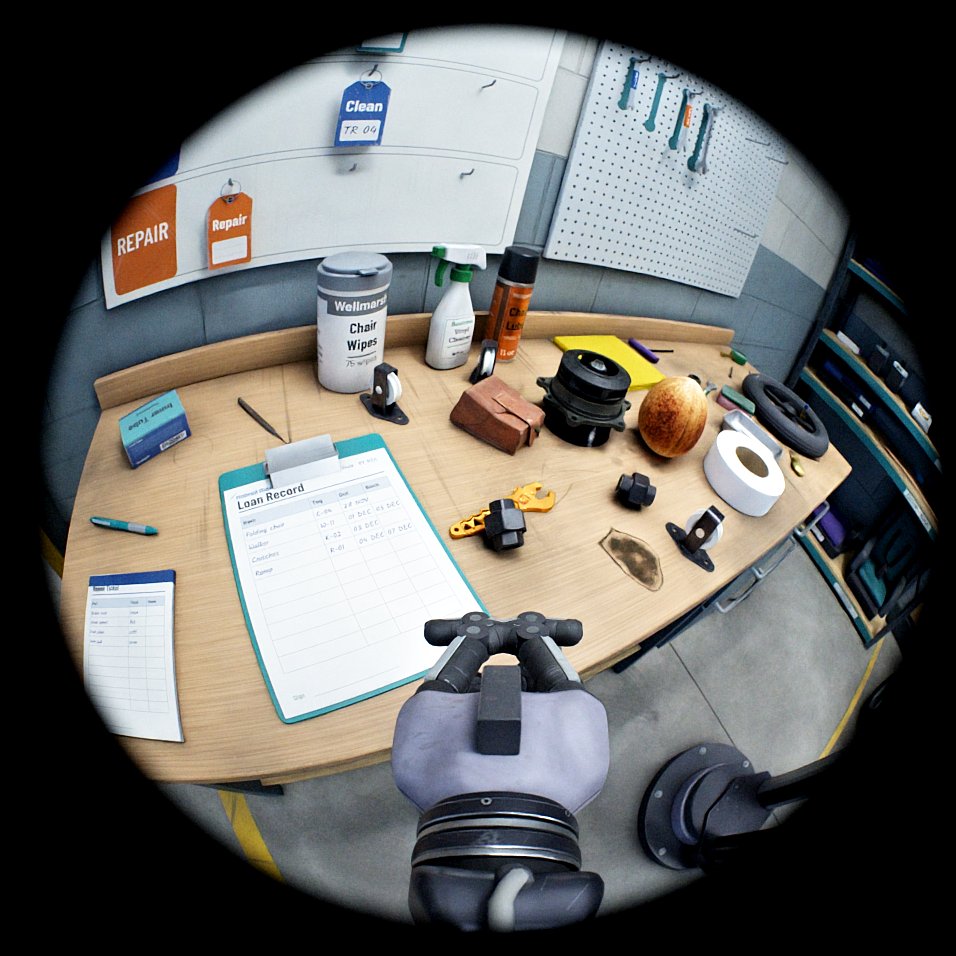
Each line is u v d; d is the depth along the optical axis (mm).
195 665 288
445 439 575
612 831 794
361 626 363
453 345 667
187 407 523
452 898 62
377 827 734
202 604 334
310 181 444
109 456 418
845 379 1395
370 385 577
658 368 894
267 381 598
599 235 731
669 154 611
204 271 457
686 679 1191
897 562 1322
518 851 84
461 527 466
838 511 1767
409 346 738
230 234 427
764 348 1394
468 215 603
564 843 91
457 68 373
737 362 1096
